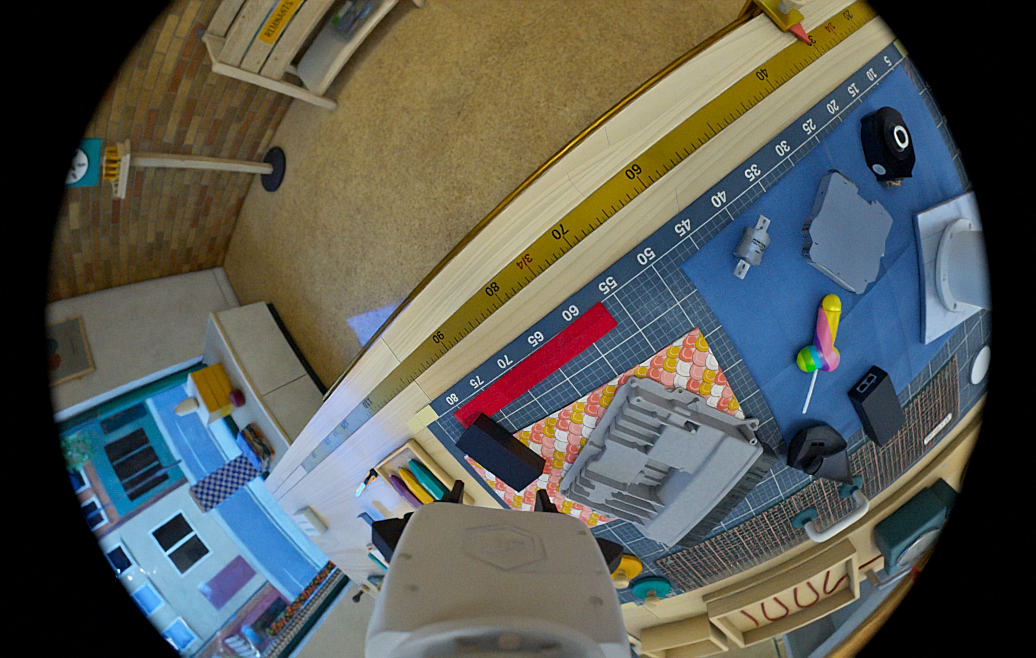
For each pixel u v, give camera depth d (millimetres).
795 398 269
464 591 80
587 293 310
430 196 1286
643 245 282
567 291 319
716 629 371
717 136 233
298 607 1093
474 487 434
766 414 284
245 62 698
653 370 310
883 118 138
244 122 1201
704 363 292
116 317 1005
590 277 308
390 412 439
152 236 1143
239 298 1958
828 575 280
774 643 1190
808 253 220
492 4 955
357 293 1541
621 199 279
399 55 1128
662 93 237
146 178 869
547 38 960
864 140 168
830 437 242
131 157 623
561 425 358
